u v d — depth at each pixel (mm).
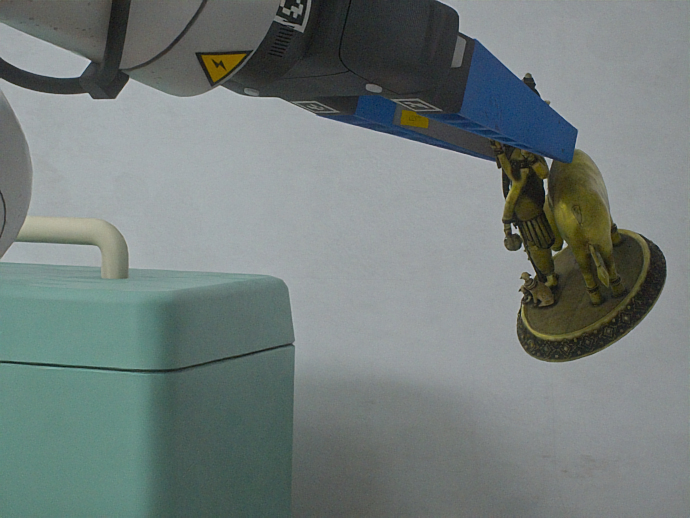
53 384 921
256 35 643
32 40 1195
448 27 671
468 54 707
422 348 1126
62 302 922
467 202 1115
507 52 1104
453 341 1121
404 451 1132
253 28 641
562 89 1096
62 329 921
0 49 1202
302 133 1144
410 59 664
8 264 1096
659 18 1077
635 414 1090
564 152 772
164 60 638
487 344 1114
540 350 786
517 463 1112
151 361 907
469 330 1117
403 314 1129
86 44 627
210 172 1163
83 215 1189
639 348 1088
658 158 1081
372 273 1134
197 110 1164
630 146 1085
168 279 1005
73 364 917
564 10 1094
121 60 638
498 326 1112
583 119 1093
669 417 1084
